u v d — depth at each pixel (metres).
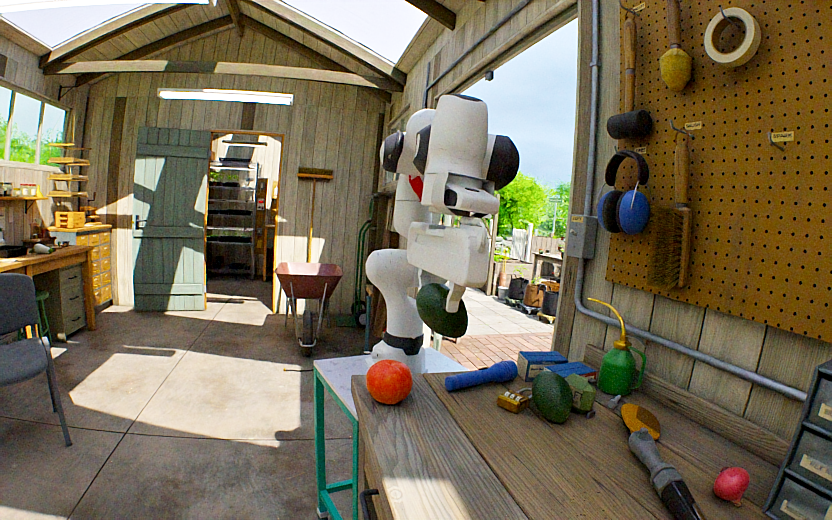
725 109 0.591
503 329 4.404
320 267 3.827
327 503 1.190
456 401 0.703
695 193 0.672
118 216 3.456
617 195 0.823
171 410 1.892
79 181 3.219
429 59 2.614
